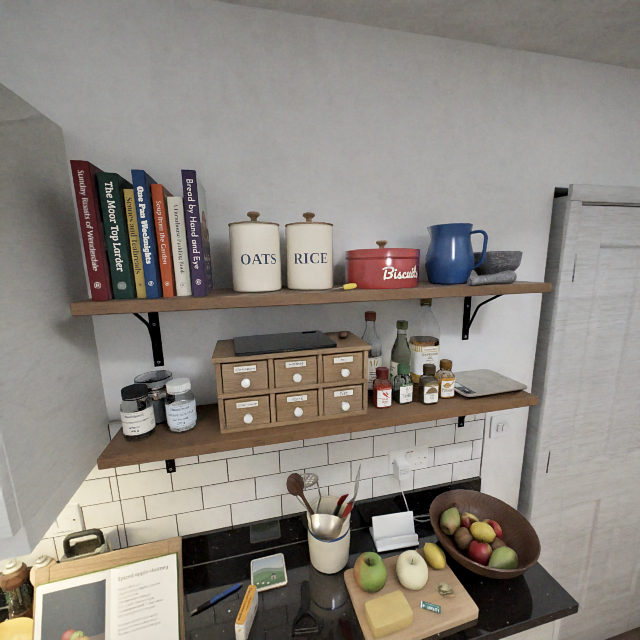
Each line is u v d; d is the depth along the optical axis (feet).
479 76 2.963
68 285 2.259
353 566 3.086
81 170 1.835
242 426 2.409
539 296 3.595
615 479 4.279
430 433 3.548
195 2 2.354
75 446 2.217
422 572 2.757
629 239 3.566
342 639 2.493
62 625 2.235
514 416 3.838
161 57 2.366
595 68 3.232
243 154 2.616
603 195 3.309
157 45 2.347
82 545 2.712
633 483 4.385
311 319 3.013
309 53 2.594
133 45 2.314
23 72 2.199
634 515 4.544
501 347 3.601
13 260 1.735
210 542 3.122
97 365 2.610
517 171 3.238
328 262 2.433
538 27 2.719
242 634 2.445
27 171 1.898
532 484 3.895
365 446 3.378
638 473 4.371
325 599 2.790
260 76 2.541
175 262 2.157
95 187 1.912
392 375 2.987
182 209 2.108
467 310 3.388
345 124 2.761
